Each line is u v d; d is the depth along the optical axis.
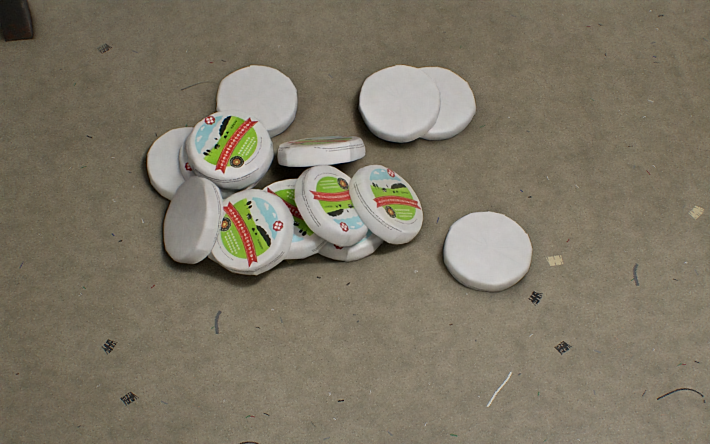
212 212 2.311
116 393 2.285
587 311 2.381
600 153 2.540
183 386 2.294
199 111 2.563
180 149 2.447
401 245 2.435
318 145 2.385
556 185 2.504
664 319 2.377
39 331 2.336
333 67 2.620
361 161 2.519
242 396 2.288
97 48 2.628
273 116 2.520
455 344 2.344
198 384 2.296
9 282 2.380
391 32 2.664
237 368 2.312
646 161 2.534
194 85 2.592
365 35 2.659
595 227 2.463
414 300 2.383
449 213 2.470
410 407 2.286
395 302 2.380
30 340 2.327
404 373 2.315
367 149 2.532
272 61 2.623
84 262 2.403
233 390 2.293
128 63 2.613
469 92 2.559
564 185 2.505
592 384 2.314
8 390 2.282
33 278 2.385
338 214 2.331
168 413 2.270
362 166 2.513
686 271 2.424
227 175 2.377
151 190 2.477
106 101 2.569
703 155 2.544
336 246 2.392
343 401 2.288
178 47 2.634
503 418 2.280
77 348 2.322
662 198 2.496
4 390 2.282
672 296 2.399
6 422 2.254
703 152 2.547
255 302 2.373
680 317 2.379
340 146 2.392
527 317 2.372
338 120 2.561
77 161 2.503
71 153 2.511
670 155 2.542
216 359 2.319
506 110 2.582
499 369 2.323
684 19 2.698
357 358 2.327
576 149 2.543
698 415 2.291
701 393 2.311
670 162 2.535
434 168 2.515
